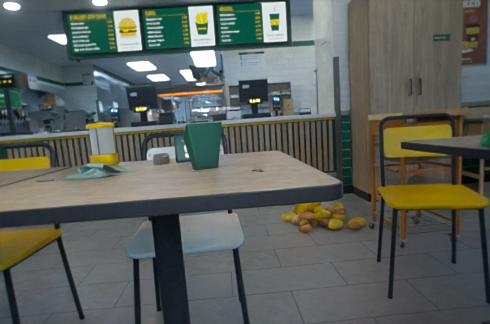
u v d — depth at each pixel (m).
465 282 1.706
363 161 3.476
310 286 1.783
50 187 0.760
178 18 5.214
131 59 8.928
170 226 0.911
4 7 4.847
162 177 0.791
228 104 6.385
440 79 3.210
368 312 1.507
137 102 3.976
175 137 1.115
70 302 1.788
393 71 3.171
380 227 1.955
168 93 5.671
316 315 1.514
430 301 1.558
